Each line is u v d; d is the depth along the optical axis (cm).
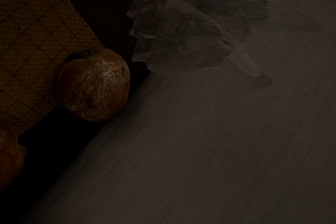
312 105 29.9
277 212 24.3
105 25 35.0
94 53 31.2
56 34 30.6
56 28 30.4
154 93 41.1
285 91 32.4
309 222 22.9
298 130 28.6
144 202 29.8
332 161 25.3
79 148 38.1
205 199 27.5
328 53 33.7
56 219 32.8
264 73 35.5
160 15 41.6
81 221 31.3
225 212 26.0
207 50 43.0
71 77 29.2
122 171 33.7
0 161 25.1
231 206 26.1
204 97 36.7
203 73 39.9
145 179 31.7
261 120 31.1
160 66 44.9
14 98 29.4
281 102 31.6
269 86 33.8
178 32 45.9
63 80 29.4
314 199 23.9
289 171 26.2
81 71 29.4
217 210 26.4
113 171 34.3
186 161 31.2
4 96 28.5
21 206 34.2
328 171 24.9
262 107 32.2
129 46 39.0
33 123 31.8
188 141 33.0
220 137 31.6
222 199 26.9
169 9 42.7
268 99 32.6
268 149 28.5
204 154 31.0
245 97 34.1
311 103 30.1
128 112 40.5
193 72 40.9
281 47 37.4
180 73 41.8
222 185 27.8
